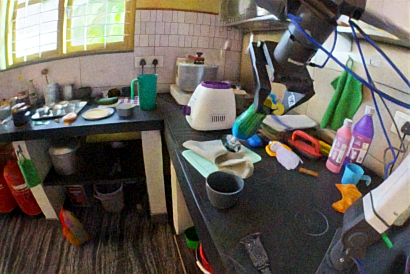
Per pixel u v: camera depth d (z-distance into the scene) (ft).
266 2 0.704
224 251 1.063
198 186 1.673
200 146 2.312
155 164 3.571
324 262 0.877
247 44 4.800
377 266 0.732
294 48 0.752
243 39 4.953
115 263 2.983
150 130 3.159
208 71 3.549
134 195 5.009
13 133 2.229
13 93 3.340
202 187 1.664
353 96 2.162
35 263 2.255
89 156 4.172
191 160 2.048
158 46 4.398
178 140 2.483
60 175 3.322
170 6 4.048
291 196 1.573
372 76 1.813
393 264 0.681
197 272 2.952
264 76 0.926
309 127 2.625
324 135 2.802
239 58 5.206
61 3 3.204
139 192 5.153
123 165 4.019
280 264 0.949
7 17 2.558
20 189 2.826
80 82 4.066
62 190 3.929
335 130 2.445
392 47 1.404
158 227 4.091
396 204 0.546
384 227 0.578
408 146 1.373
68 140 3.463
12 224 2.831
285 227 1.242
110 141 4.987
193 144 2.270
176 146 2.329
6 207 2.834
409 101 1.322
